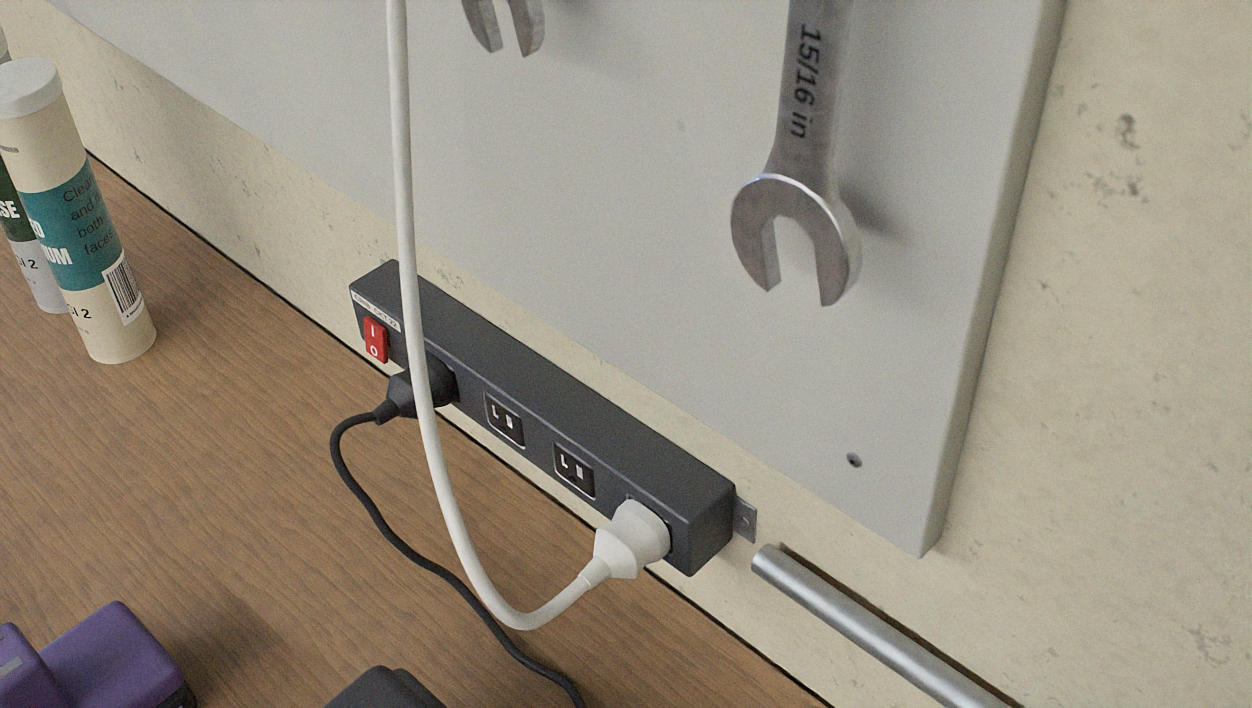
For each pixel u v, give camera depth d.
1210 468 0.424
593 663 0.724
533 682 0.715
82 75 1.056
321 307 0.942
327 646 0.737
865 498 0.543
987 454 0.500
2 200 0.895
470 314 0.755
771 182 0.423
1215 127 0.356
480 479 0.832
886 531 0.545
